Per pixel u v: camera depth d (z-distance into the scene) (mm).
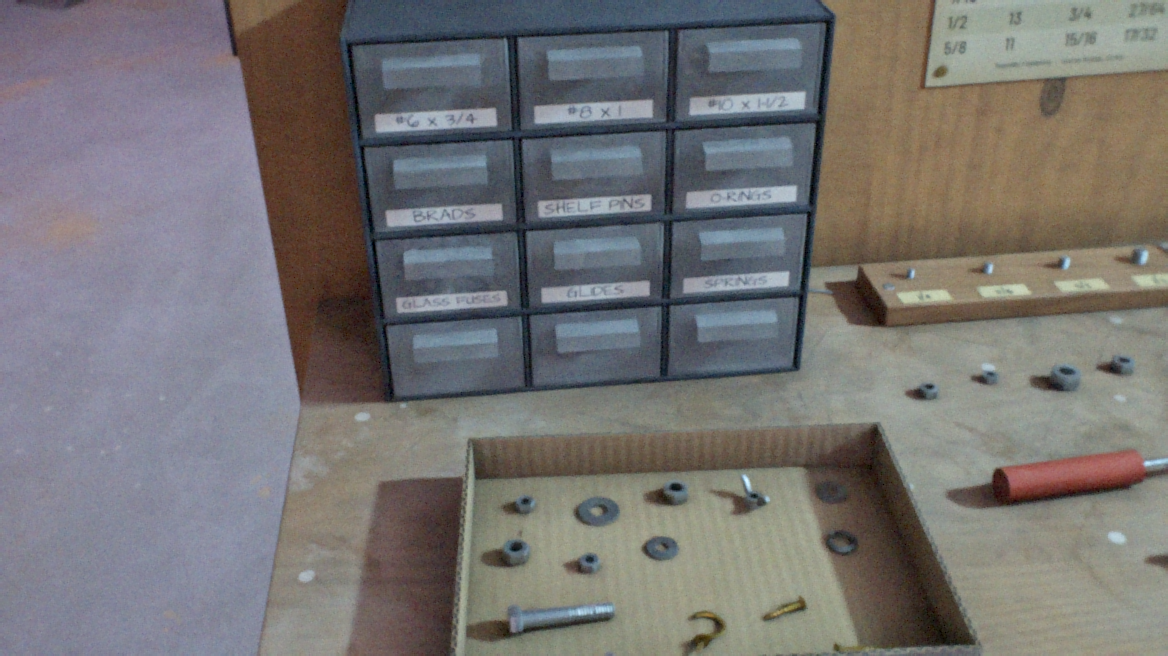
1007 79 895
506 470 713
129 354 2366
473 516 686
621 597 626
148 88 3802
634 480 713
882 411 780
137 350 2379
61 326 2468
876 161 921
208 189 3083
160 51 4143
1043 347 847
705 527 674
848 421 770
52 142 3395
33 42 4269
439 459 741
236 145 3354
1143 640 599
